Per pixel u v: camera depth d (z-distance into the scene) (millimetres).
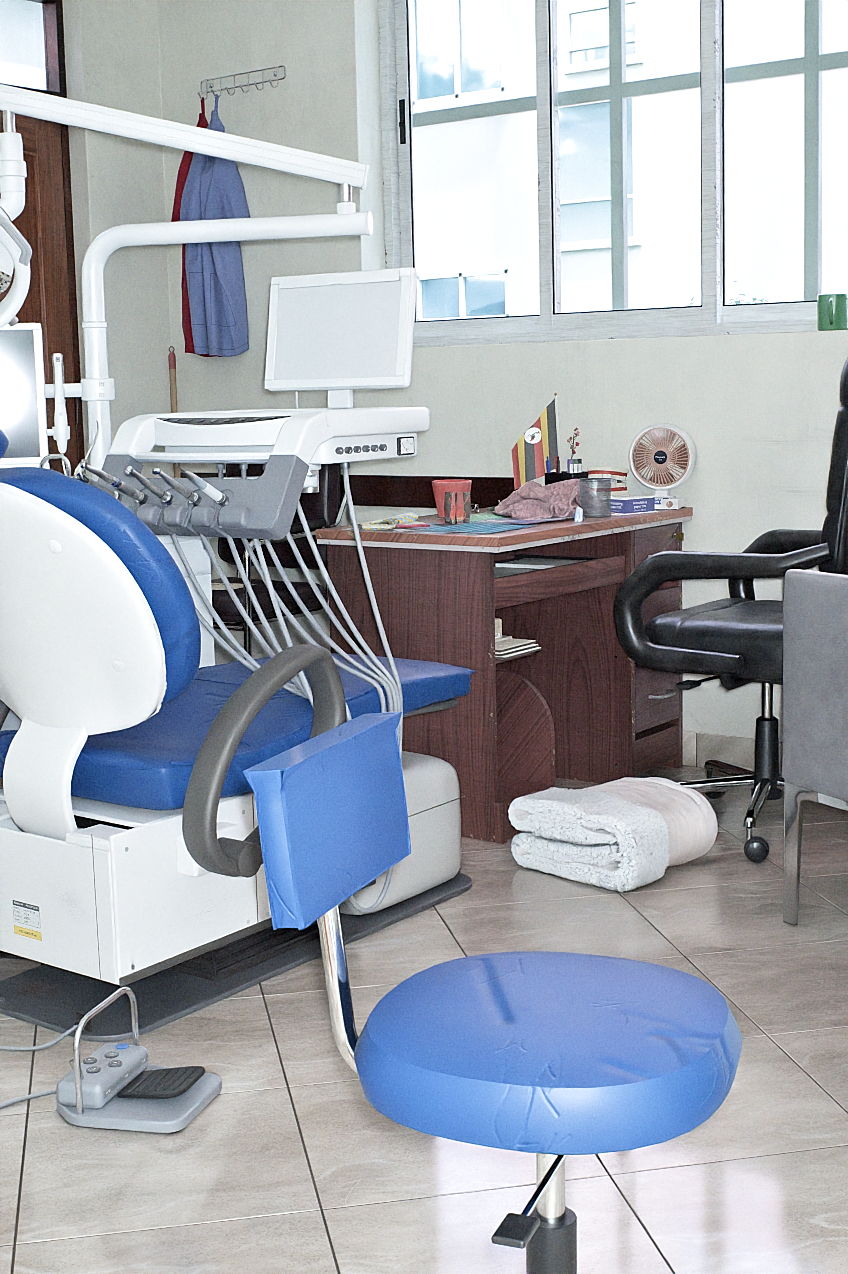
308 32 5180
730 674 3732
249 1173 2300
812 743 3166
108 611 2652
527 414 4877
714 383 4498
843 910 3379
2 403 3433
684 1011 1508
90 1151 2377
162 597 2639
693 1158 2312
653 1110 1374
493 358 4923
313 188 5251
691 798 3699
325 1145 2382
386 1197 2222
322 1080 2609
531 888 3585
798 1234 2095
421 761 3523
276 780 1458
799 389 4351
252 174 5398
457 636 3937
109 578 2612
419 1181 2266
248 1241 2113
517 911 3430
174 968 3085
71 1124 2468
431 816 3487
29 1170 2321
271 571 5581
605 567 4279
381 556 4045
